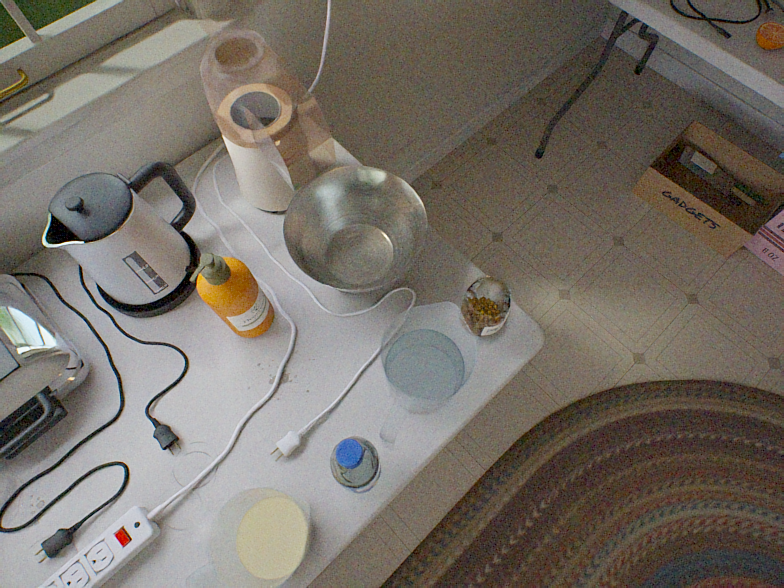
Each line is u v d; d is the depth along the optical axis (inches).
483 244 71.30
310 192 35.49
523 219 73.08
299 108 43.49
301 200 35.12
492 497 57.33
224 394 33.13
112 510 30.19
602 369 63.89
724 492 57.73
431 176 76.12
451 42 58.41
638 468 58.74
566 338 65.57
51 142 32.78
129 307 35.05
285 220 33.81
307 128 42.51
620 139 79.38
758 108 77.48
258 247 37.72
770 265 70.13
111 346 34.43
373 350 34.46
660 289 68.60
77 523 29.46
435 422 32.49
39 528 29.75
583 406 61.70
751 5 49.38
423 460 31.51
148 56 33.13
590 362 64.26
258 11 37.56
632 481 58.14
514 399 62.22
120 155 37.69
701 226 70.22
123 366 33.86
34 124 30.68
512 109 81.78
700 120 81.13
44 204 36.05
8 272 36.76
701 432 60.50
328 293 36.20
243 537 27.92
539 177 76.20
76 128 33.32
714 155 74.82
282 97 33.56
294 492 30.68
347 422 32.44
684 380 63.16
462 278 36.79
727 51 46.71
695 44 48.10
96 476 30.97
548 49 78.73
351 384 33.28
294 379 33.58
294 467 31.28
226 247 37.70
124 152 37.76
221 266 27.83
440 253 37.63
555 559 54.77
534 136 79.49
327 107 50.74
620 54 87.17
